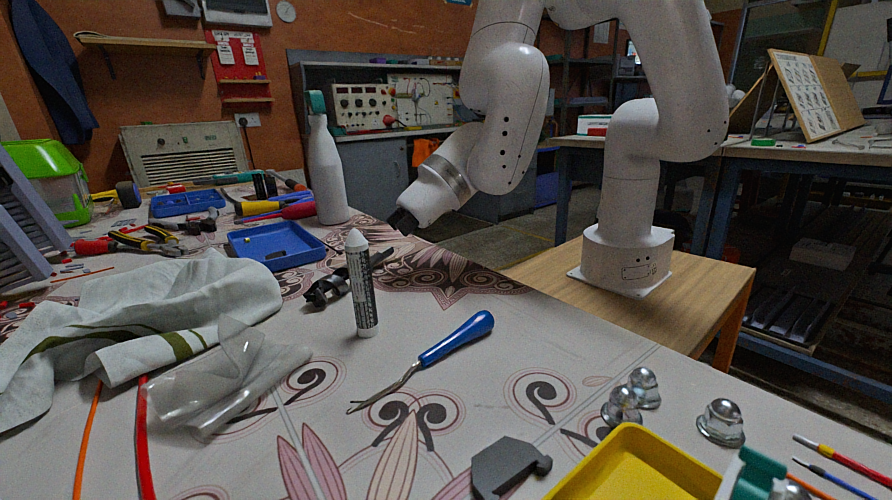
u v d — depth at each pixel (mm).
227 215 861
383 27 2839
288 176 2661
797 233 2179
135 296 472
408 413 279
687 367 314
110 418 287
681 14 369
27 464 251
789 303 1453
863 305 1594
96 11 1931
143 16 2040
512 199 3223
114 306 457
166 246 628
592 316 394
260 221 801
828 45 2680
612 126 547
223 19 2187
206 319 408
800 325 1311
